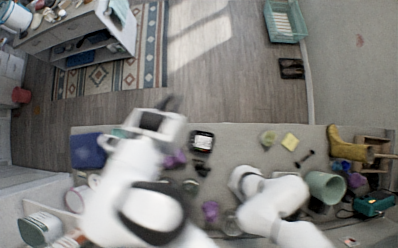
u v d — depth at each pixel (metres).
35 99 2.057
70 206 0.776
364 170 0.602
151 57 1.735
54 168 2.010
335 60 0.995
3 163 2.047
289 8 1.357
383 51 0.521
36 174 1.767
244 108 1.606
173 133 0.280
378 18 0.472
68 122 1.941
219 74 1.633
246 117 1.605
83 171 0.888
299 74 1.449
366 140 0.620
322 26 1.044
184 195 0.202
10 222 0.445
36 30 0.960
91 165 0.840
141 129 0.290
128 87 1.785
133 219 0.167
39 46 1.161
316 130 0.685
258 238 0.688
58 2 0.874
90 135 0.834
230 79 1.617
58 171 1.998
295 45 1.479
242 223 0.403
